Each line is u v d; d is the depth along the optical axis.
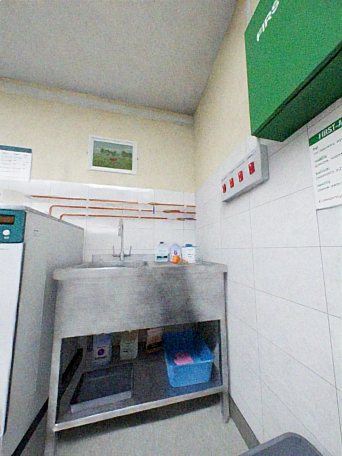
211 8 0.951
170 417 0.902
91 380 0.925
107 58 1.195
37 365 0.712
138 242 1.429
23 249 0.616
